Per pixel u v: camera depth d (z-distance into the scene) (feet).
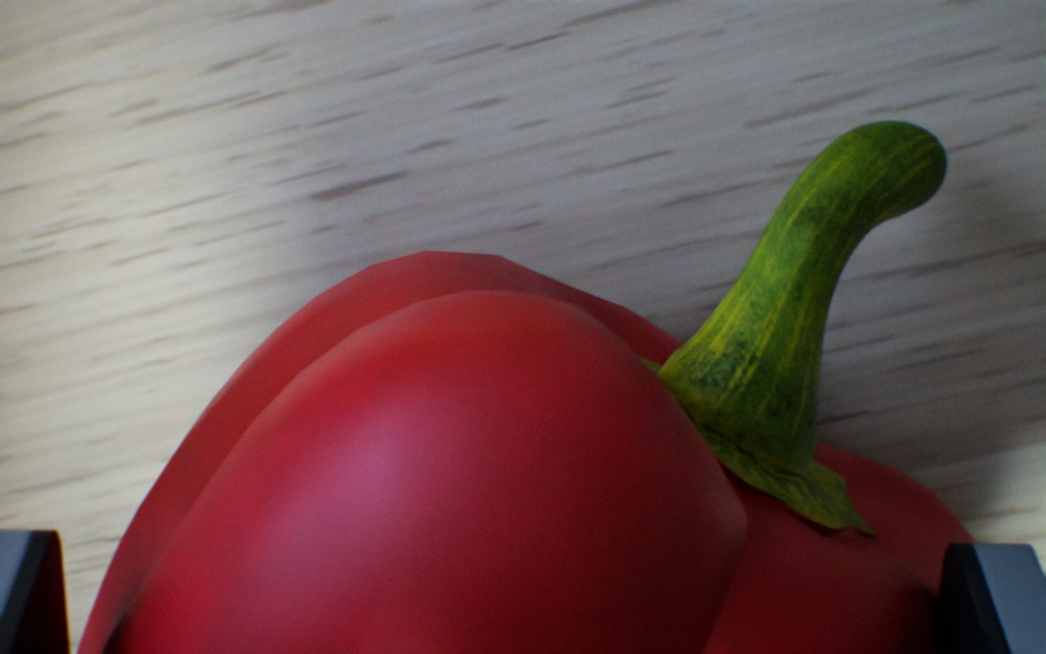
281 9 0.808
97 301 0.849
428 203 0.815
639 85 0.790
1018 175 0.773
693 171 0.794
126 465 0.863
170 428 0.856
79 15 0.822
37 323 0.856
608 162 0.799
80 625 0.884
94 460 0.865
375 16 0.802
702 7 0.779
